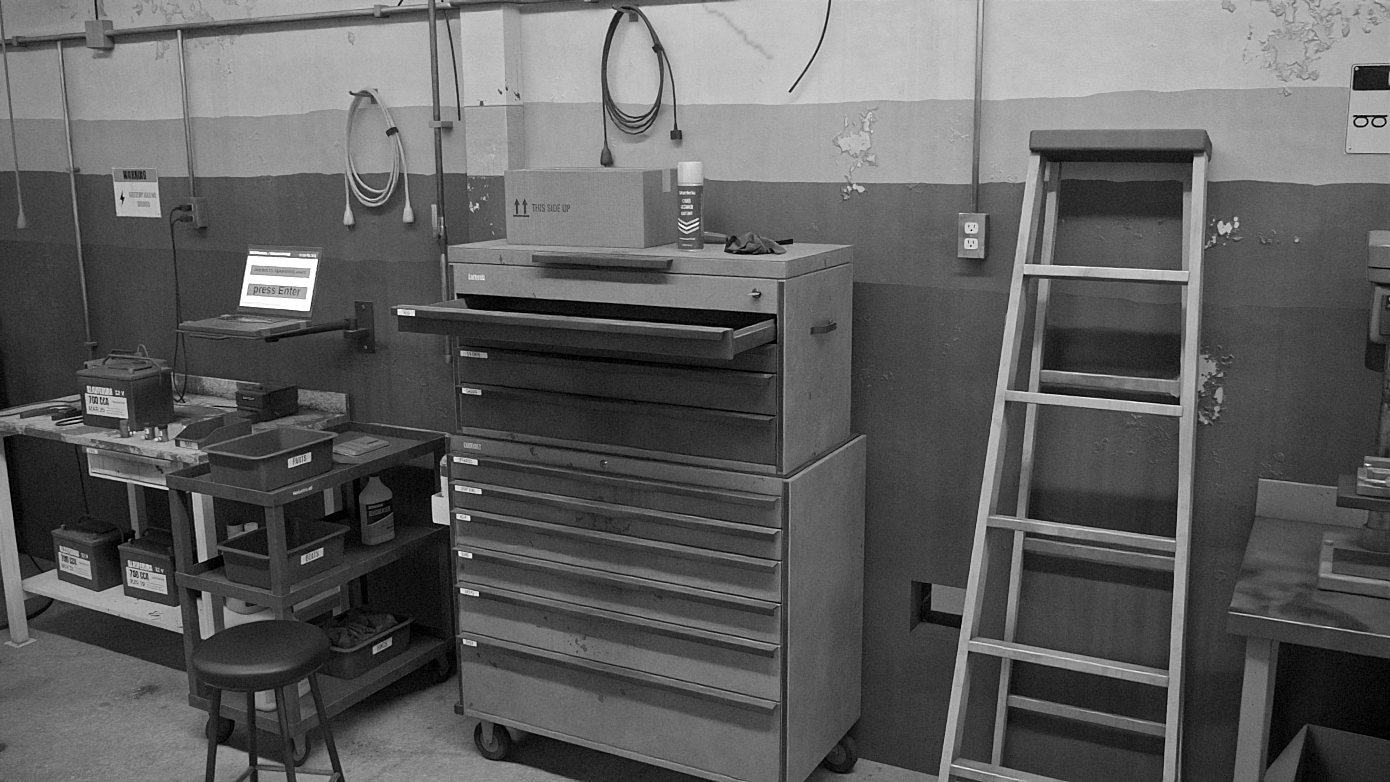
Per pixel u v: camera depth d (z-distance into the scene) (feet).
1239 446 9.807
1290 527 9.431
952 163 10.492
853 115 10.829
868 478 11.394
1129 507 10.310
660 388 10.199
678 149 11.705
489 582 11.382
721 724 10.443
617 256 10.164
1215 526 10.006
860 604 11.436
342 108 13.578
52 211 16.295
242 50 14.135
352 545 13.033
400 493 14.209
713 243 10.941
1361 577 8.034
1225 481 9.906
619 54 11.819
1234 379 9.735
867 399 11.256
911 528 11.281
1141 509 10.265
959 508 11.026
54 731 12.596
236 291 14.892
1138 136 9.278
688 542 10.266
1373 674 9.631
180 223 15.148
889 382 11.125
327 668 12.845
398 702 13.242
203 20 14.345
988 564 10.992
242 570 11.856
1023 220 9.729
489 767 11.861
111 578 14.613
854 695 11.518
